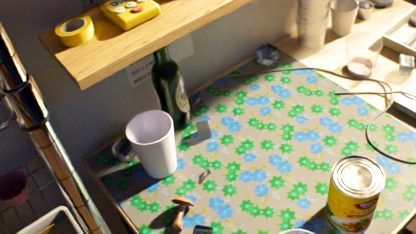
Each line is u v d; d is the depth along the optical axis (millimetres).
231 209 693
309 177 719
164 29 587
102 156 810
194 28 606
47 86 696
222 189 724
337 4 996
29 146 733
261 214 679
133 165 785
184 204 683
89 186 877
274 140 788
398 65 899
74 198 457
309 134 788
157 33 582
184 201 676
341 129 787
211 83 928
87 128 796
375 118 793
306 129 798
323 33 941
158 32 584
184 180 747
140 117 732
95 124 804
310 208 675
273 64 947
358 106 824
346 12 940
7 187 678
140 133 747
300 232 537
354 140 764
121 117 837
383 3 1056
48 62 675
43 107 375
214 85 919
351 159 612
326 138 776
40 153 406
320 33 922
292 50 978
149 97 856
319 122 806
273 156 761
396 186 682
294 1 985
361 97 843
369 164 601
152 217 699
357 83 873
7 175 675
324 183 706
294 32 1029
